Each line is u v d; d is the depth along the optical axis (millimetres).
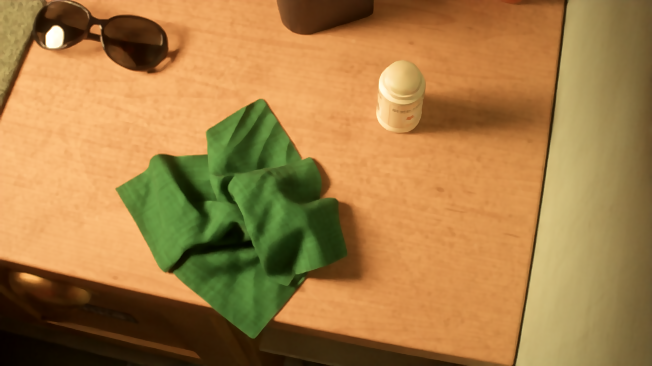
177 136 930
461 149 919
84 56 961
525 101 934
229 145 911
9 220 905
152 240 892
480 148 919
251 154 914
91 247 894
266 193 868
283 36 963
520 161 913
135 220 900
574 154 760
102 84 950
